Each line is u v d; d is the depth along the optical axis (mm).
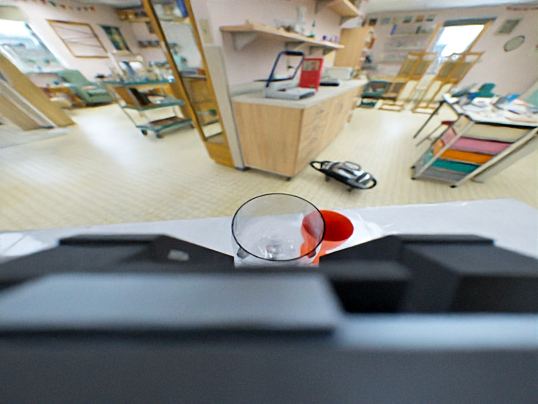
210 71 1180
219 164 2101
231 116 1413
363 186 1502
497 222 487
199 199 1569
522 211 524
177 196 1600
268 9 1224
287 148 1452
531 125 1181
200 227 460
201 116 3125
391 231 456
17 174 1870
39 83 4089
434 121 3768
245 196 1611
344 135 2983
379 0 3660
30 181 1767
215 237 434
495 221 490
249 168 2031
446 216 503
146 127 2685
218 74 1173
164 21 4382
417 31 4639
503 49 4297
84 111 4125
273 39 1372
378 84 5854
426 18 4408
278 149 1504
